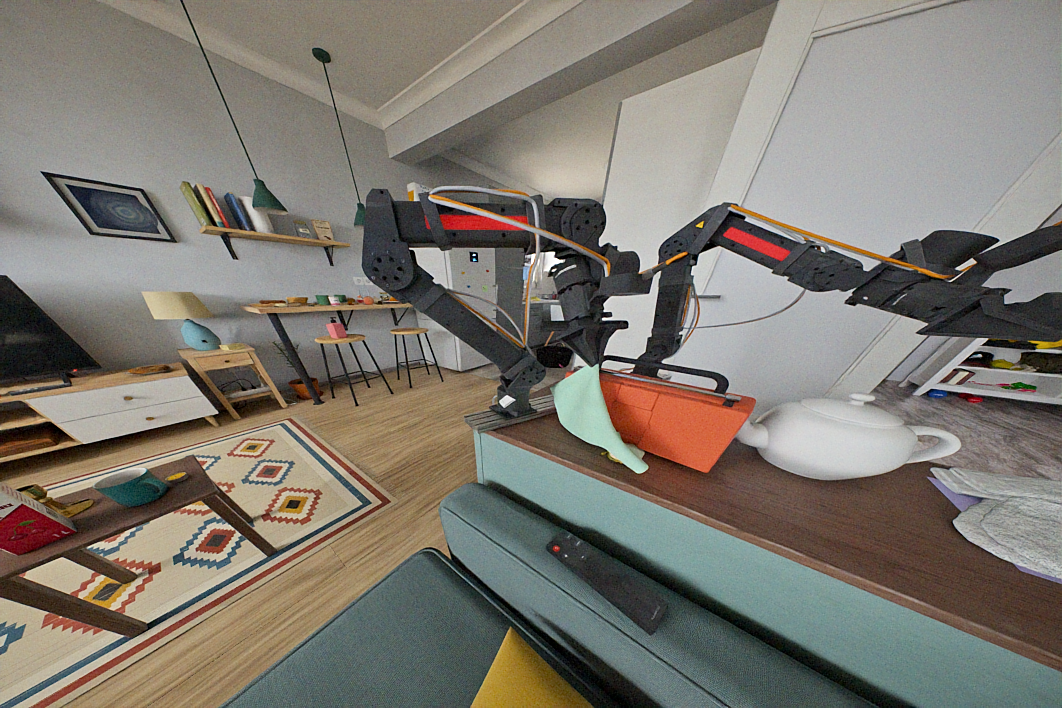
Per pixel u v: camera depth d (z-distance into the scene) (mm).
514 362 426
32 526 521
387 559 882
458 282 2356
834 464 314
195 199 1432
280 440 1568
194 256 1616
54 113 1173
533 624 441
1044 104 686
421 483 1231
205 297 1714
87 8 1142
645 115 1271
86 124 1233
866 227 905
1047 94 678
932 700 245
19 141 1143
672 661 279
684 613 317
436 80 1627
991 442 1601
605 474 359
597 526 422
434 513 1066
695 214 1329
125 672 618
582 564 357
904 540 266
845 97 790
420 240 306
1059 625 198
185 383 1498
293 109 1683
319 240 1872
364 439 1592
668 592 343
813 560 247
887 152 812
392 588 471
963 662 217
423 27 1327
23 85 1109
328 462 1370
